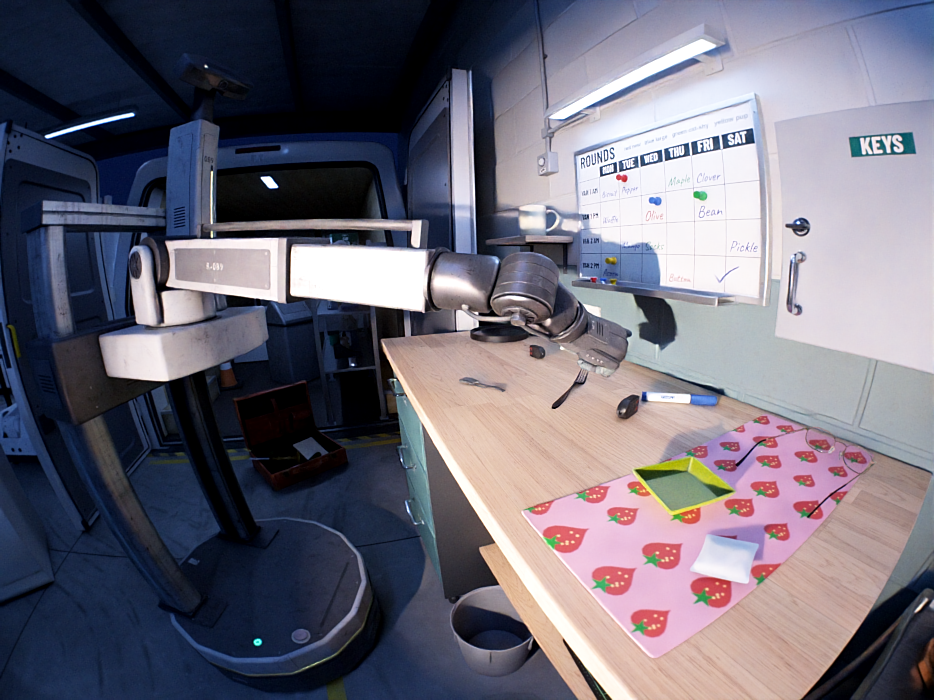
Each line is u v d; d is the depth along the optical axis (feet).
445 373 2.647
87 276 4.114
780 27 1.078
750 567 0.681
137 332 1.605
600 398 2.082
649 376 2.417
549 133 3.332
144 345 1.537
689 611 0.614
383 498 5.079
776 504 0.934
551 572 0.834
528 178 3.962
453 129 3.860
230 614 1.975
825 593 0.515
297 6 4.670
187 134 2.049
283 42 5.467
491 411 1.966
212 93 2.079
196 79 1.821
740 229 1.722
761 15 1.135
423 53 7.351
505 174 4.479
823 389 1.368
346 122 10.323
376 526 4.416
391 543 4.090
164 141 8.231
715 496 1.036
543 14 2.992
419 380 2.500
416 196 5.724
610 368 1.557
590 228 3.020
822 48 0.936
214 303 2.030
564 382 2.387
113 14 2.794
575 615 0.674
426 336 3.917
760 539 0.797
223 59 5.877
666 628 0.580
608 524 1.008
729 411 1.741
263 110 9.390
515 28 3.575
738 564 0.702
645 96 2.172
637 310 2.688
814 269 1.204
